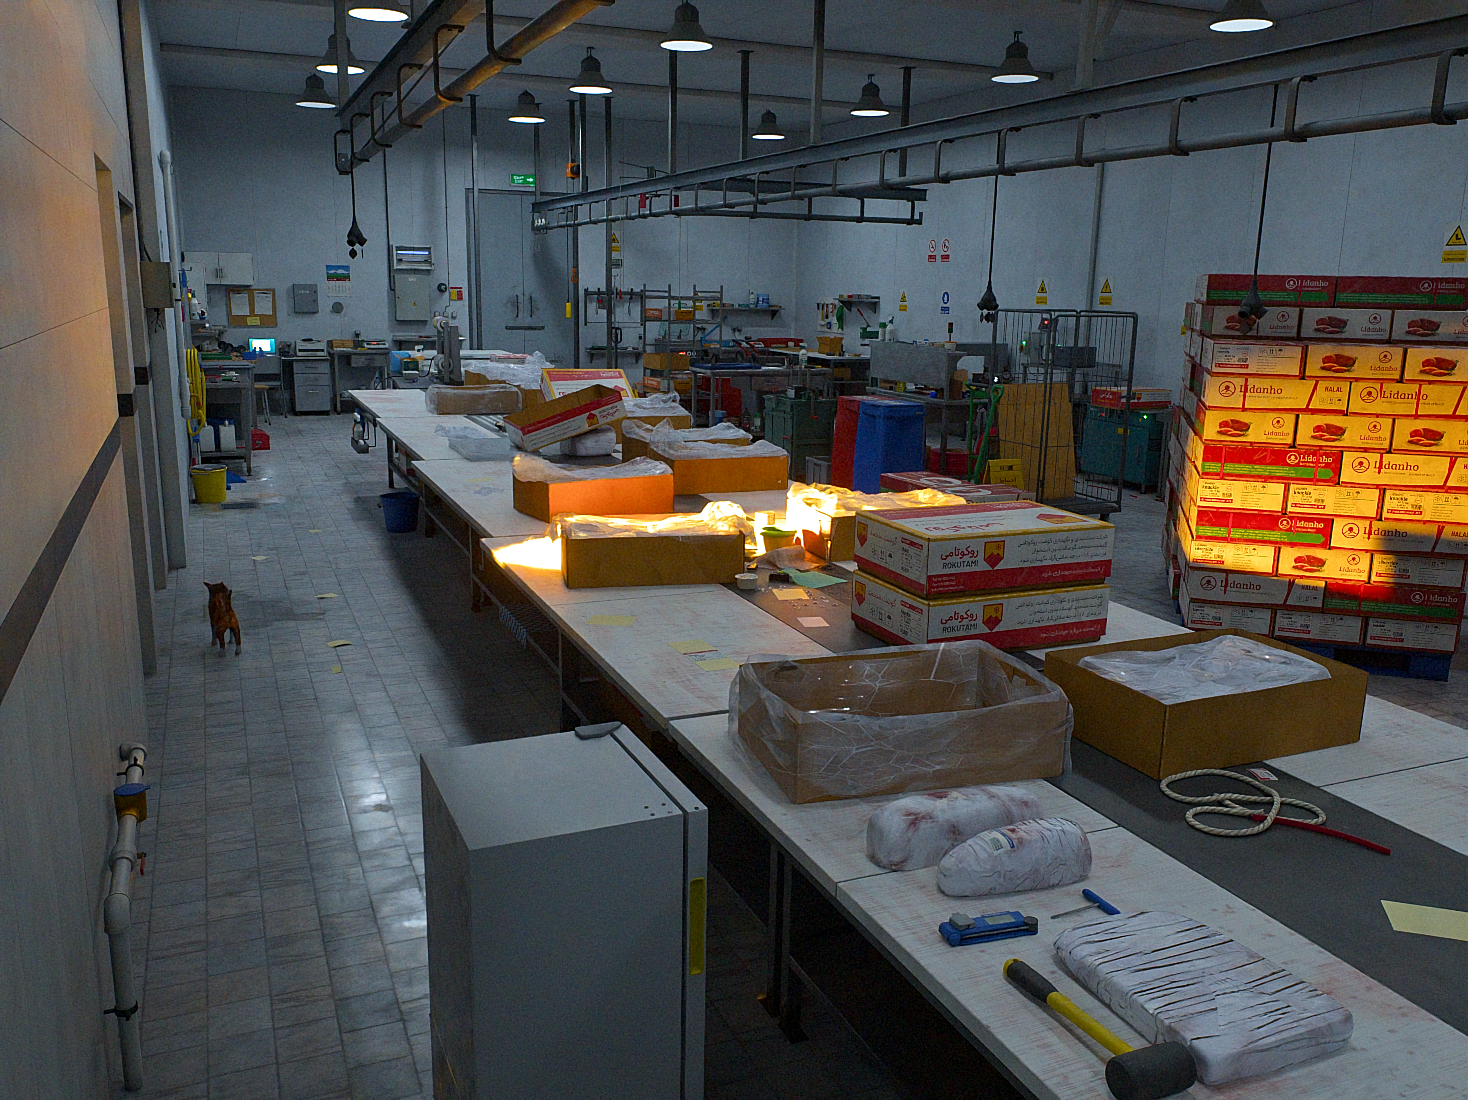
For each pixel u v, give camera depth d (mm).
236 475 10924
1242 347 5619
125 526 4384
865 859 2094
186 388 8611
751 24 10713
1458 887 2036
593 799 2301
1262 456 5678
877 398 10085
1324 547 5734
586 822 2203
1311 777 2485
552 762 2473
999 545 3197
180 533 7547
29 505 2207
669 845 2252
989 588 3228
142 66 6936
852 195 12300
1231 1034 1545
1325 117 9793
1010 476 8878
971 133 6997
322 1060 2866
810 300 18334
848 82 13706
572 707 4678
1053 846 1999
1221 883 2033
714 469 5645
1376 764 2560
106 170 5086
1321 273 9934
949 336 13595
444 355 10951
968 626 3197
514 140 16651
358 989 3154
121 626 3913
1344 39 4724
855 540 3475
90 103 4290
